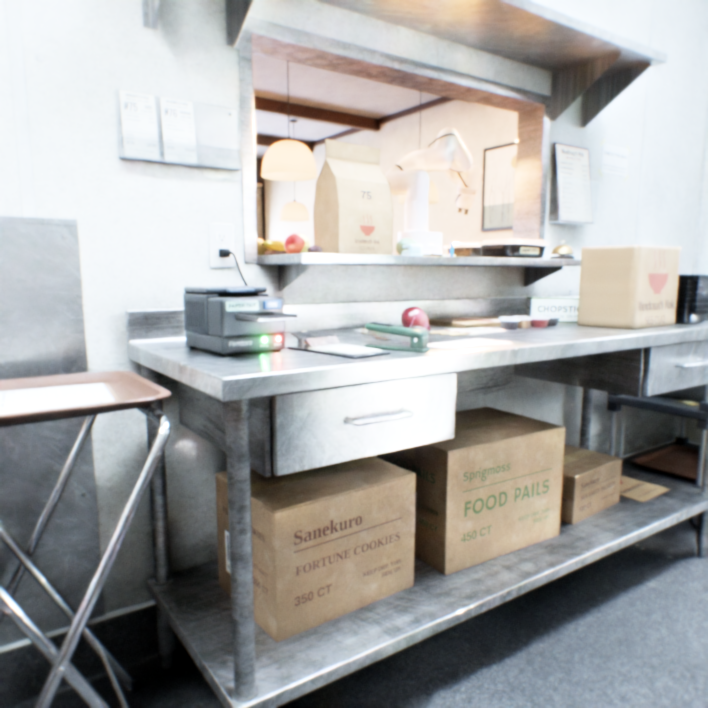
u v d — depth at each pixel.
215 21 1.499
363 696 1.466
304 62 1.774
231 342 1.203
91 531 1.482
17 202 1.305
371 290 1.883
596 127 2.425
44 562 1.428
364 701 1.449
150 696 1.465
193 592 1.489
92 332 1.427
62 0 1.305
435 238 2.025
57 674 0.953
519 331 1.742
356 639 1.299
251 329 1.228
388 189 1.731
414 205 1.995
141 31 1.404
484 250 1.995
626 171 2.580
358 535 1.385
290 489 1.362
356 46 1.735
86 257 1.398
